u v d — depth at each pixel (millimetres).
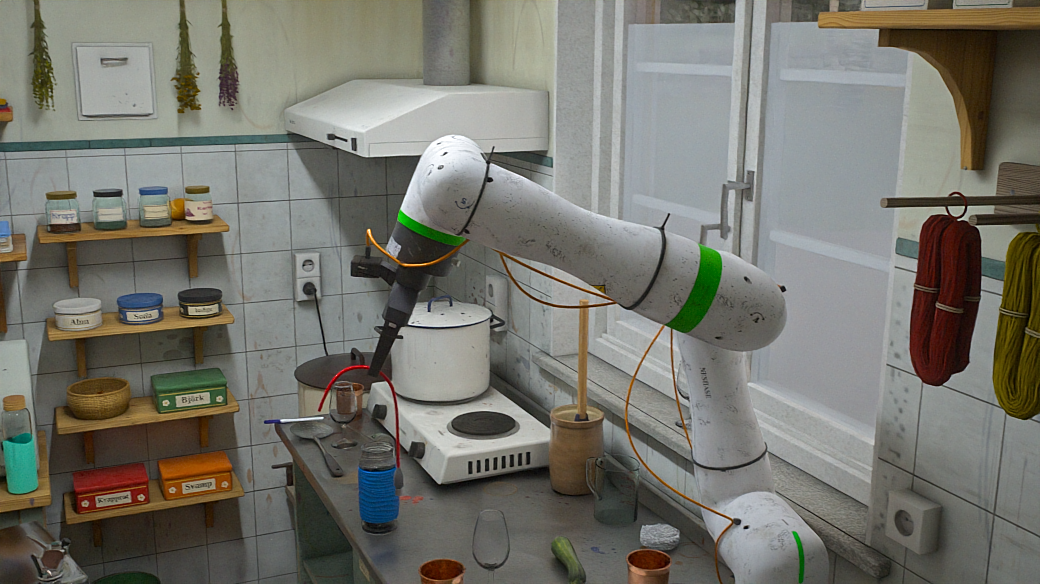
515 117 2581
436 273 1557
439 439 2460
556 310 2698
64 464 3126
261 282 3250
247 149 3149
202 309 3012
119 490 3027
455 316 2681
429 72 2857
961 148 1445
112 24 2929
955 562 1555
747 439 1735
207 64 3052
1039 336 1168
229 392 3216
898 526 1611
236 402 3129
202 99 3067
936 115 1512
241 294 3232
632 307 1477
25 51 2856
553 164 2619
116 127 2989
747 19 2074
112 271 3066
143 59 2970
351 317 3391
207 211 2981
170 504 3086
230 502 3357
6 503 2602
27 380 2713
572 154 2624
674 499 2248
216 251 3175
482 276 3099
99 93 2943
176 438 3244
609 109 2602
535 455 2460
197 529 3332
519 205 1404
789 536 1591
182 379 3083
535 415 2786
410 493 2370
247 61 3096
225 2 2969
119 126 2992
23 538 2033
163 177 3069
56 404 3081
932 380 1318
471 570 2030
